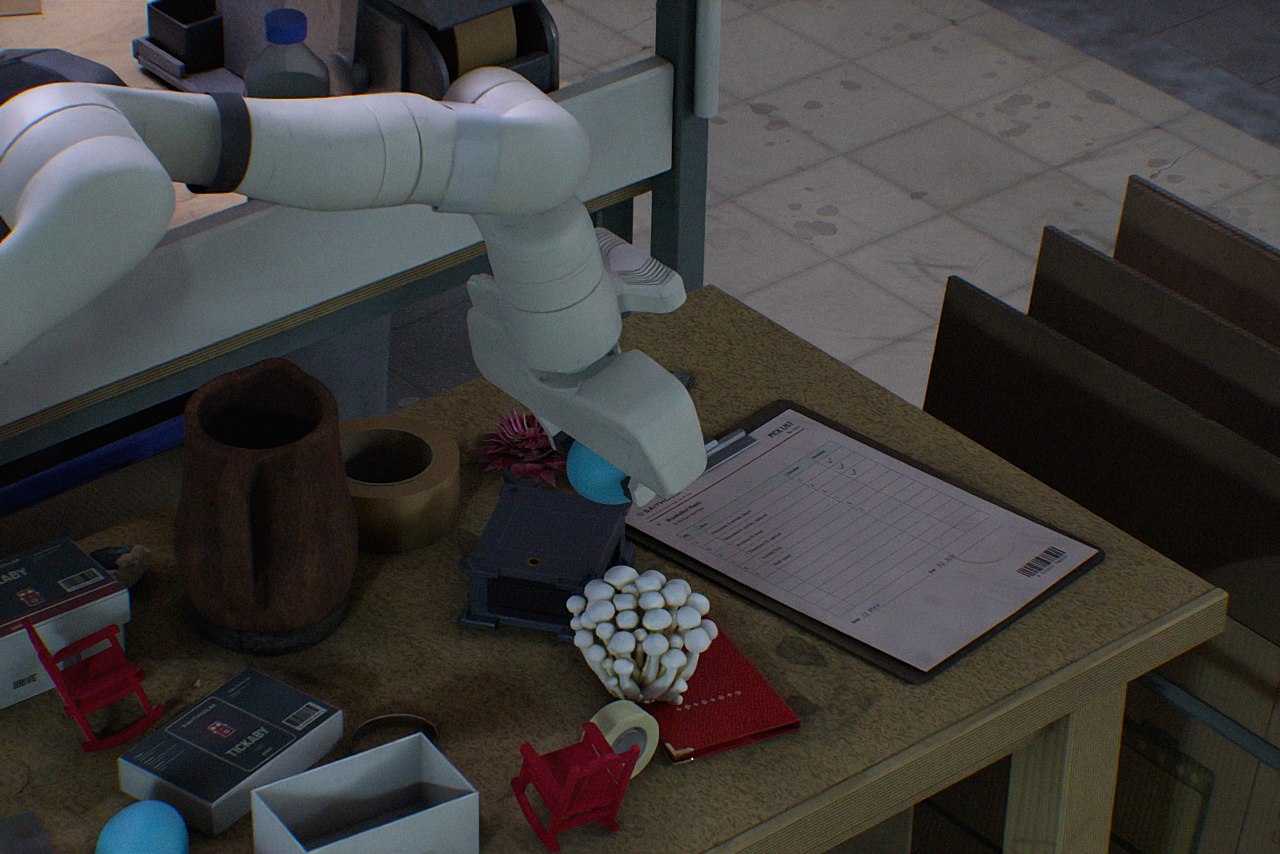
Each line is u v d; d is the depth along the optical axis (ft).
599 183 10.106
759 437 9.627
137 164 6.973
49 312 7.054
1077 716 9.212
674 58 10.104
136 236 7.031
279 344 9.892
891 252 15.791
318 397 8.700
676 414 8.025
